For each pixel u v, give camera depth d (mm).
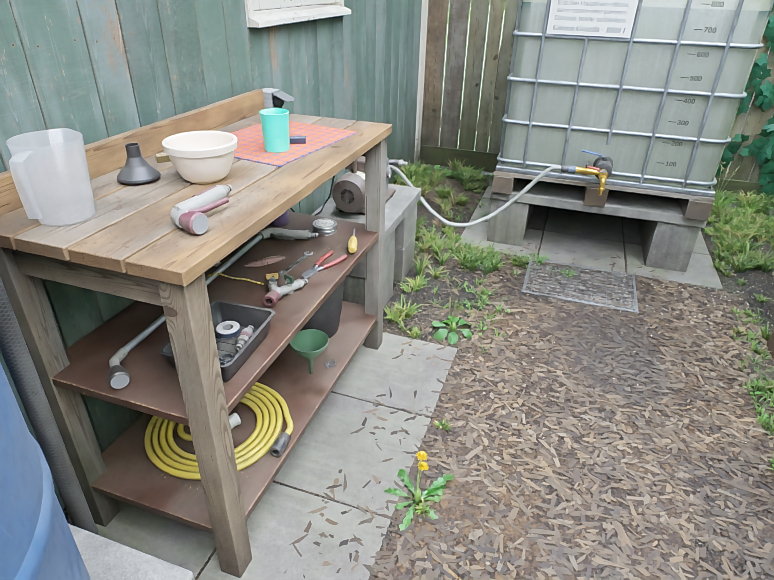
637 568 1343
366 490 1529
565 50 2382
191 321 927
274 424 1505
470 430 1738
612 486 1557
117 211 1066
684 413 1825
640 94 2367
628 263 2771
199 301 937
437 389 1905
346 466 1601
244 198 1139
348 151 1450
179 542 1378
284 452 1436
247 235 1023
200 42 1585
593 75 2392
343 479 1560
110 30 1281
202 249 930
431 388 1909
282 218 1865
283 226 1870
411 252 2621
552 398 1878
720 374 2008
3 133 1083
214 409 1048
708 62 2231
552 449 1673
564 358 2077
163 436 1455
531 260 2769
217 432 1074
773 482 1582
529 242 2965
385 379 1945
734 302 2465
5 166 1101
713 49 2205
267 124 1376
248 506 1290
